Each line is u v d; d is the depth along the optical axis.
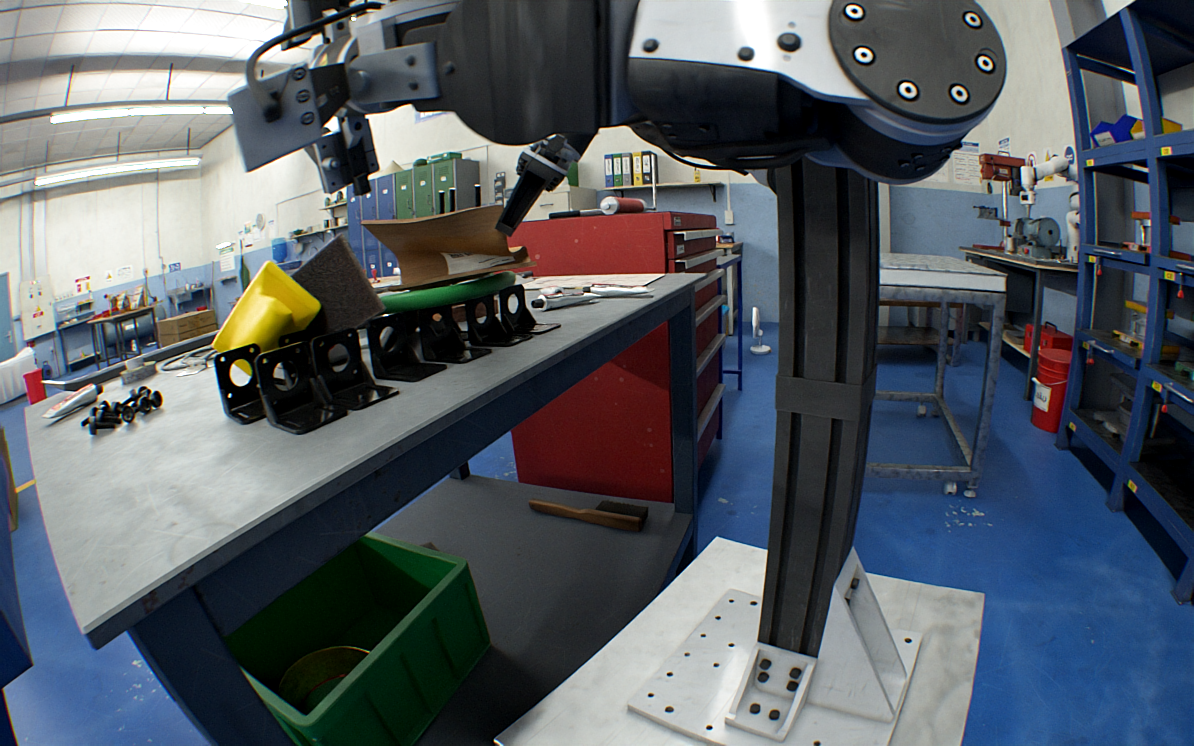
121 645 0.676
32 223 3.349
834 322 0.323
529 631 0.856
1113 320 1.871
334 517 0.259
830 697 0.385
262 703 0.177
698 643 0.506
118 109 2.843
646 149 4.741
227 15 3.116
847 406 0.329
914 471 1.587
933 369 3.073
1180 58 0.838
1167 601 0.717
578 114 0.162
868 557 1.327
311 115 0.155
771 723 0.377
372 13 0.177
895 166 0.166
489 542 1.151
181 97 4.494
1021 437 1.935
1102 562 1.000
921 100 0.115
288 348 0.320
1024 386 2.595
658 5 0.137
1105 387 1.961
